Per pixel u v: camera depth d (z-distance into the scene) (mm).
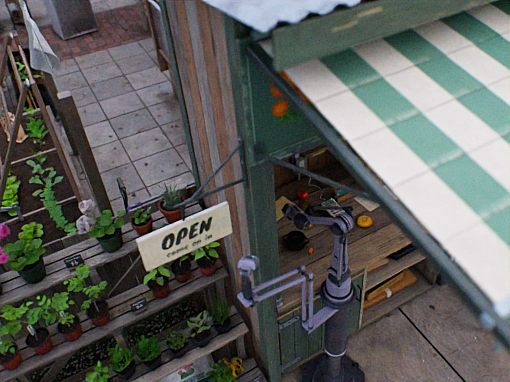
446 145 1165
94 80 5713
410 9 1225
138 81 5667
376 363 2952
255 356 2803
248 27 1410
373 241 2564
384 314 3075
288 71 1330
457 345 3018
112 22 6976
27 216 3289
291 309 2480
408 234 1007
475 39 1467
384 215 2704
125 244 2369
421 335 3080
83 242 2391
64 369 3032
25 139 3986
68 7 6391
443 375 2878
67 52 6306
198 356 2446
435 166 1117
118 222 2277
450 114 1241
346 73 1333
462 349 2997
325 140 1181
